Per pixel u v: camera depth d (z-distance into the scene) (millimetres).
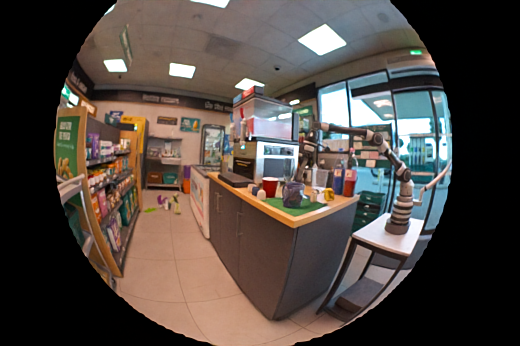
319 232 601
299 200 623
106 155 1009
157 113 3884
